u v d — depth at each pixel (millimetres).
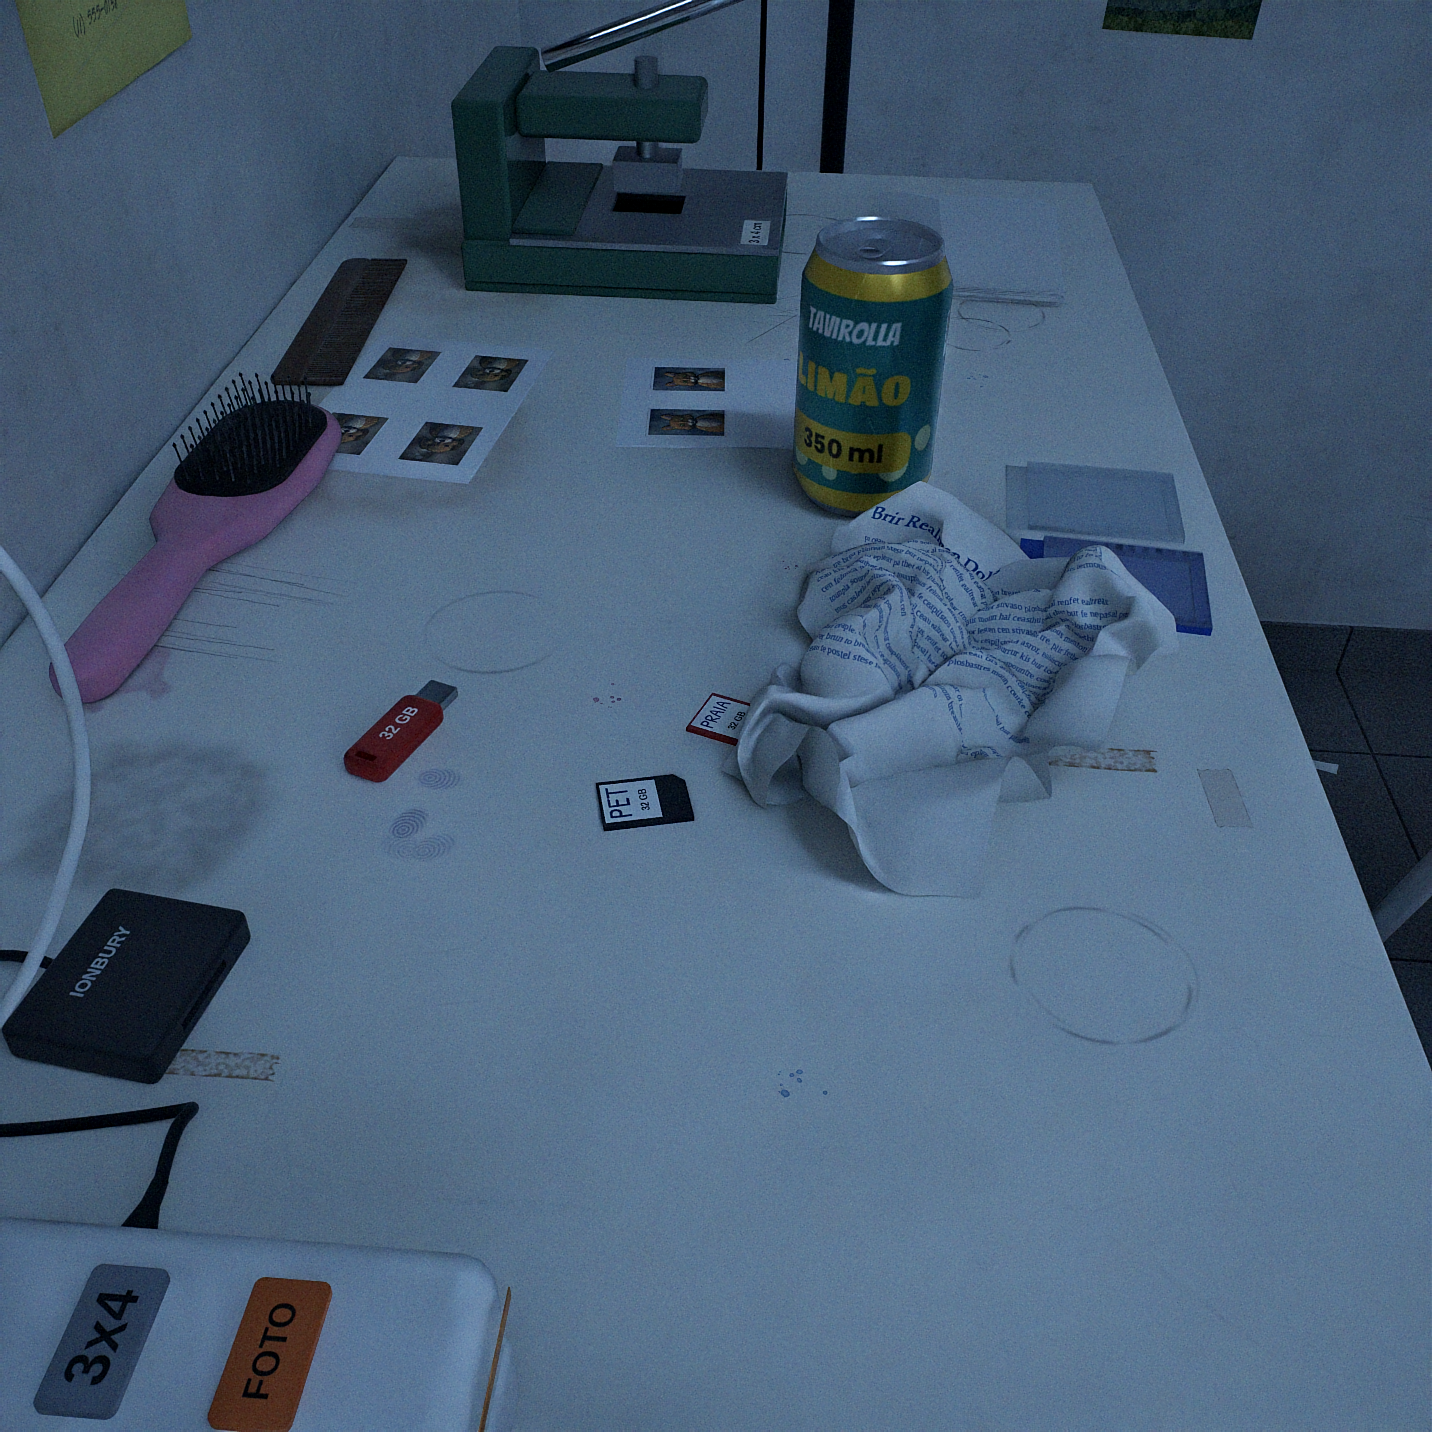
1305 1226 379
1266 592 1823
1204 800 511
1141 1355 350
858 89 1481
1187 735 540
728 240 843
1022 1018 432
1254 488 1732
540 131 840
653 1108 405
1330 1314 359
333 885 472
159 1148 392
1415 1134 402
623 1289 362
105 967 425
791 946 454
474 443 711
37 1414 271
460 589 610
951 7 1426
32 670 561
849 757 487
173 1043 412
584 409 744
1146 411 751
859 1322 356
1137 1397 342
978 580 595
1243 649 584
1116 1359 349
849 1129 400
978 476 694
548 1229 375
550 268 850
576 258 845
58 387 612
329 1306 288
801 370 630
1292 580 1809
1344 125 1466
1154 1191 386
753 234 850
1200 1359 350
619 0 1445
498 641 581
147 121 678
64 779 511
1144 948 455
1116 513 668
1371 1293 364
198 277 744
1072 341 819
